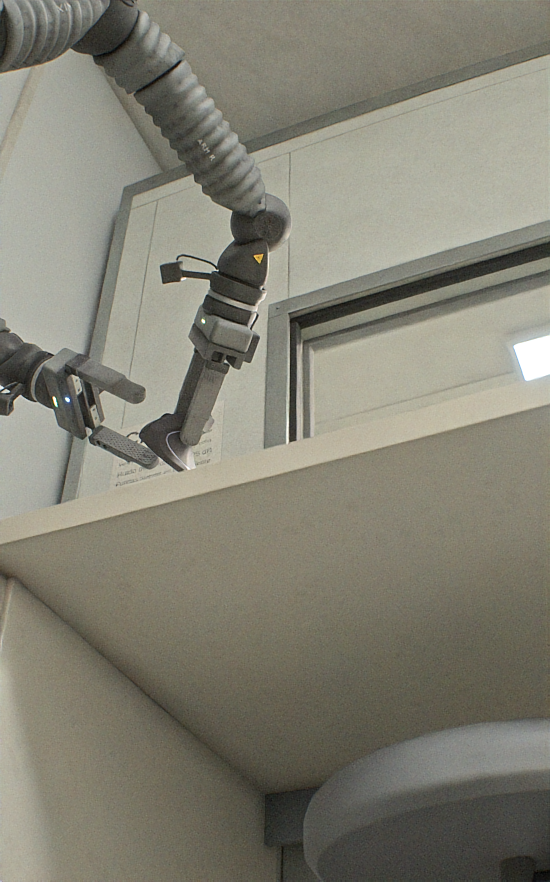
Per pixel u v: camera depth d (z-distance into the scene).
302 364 1.829
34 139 2.097
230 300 1.181
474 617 0.858
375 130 2.081
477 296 1.758
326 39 2.455
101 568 0.812
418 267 1.745
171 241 2.129
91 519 0.764
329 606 0.848
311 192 2.031
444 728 1.029
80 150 2.301
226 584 0.825
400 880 0.773
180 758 1.005
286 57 2.497
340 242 1.890
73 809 0.807
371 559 0.794
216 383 1.194
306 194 2.034
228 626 0.876
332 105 2.601
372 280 1.773
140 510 0.751
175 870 0.931
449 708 0.993
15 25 0.845
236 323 1.184
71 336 2.047
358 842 0.699
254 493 0.733
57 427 1.906
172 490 0.748
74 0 0.929
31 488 1.767
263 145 2.218
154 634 0.890
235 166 1.130
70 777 0.817
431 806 0.642
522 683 0.951
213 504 0.744
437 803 0.639
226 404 1.740
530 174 1.791
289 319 1.825
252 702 0.988
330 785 0.711
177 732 1.014
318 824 0.708
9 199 1.939
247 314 1.192
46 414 1.879
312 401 1.776
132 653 0.918
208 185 1.143
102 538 0.780
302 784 1.151
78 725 0.850
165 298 2.008
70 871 0.776
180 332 1.918
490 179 1.828
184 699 0.987
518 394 0.670
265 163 2.172
